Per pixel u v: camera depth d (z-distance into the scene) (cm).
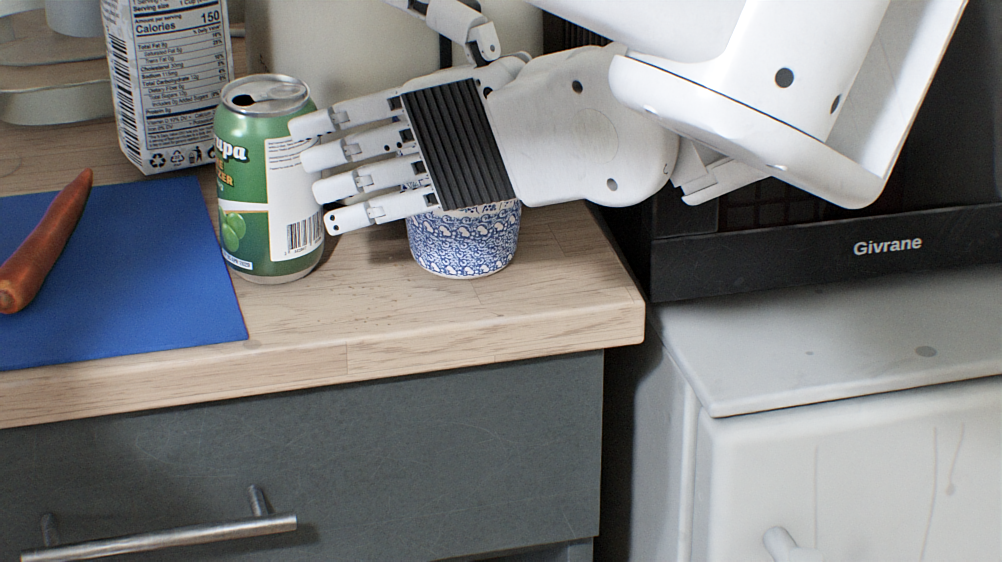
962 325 164.1
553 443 161.6
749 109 94.0
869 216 164.1
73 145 174.4
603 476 183.6
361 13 156.7
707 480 159.2
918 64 103.3
